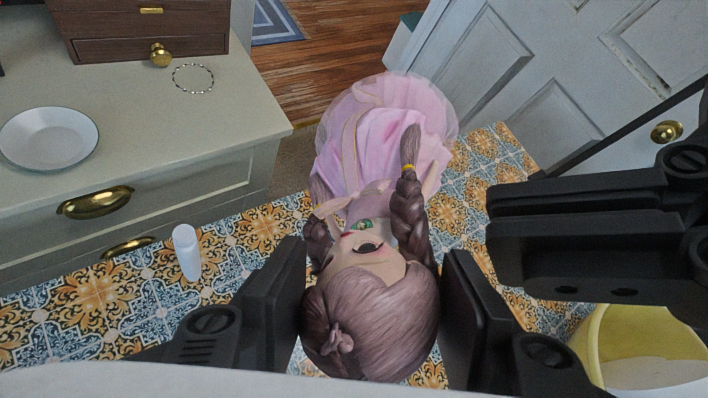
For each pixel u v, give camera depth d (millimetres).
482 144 865
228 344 63
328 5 2279
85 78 544
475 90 1442
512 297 674
